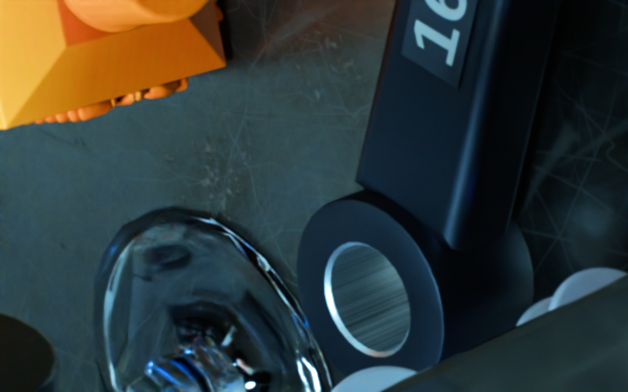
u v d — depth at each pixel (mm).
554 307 235
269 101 308
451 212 260
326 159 302
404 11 255
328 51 295
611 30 251
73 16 283
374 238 268
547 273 272
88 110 293
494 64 247
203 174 327
